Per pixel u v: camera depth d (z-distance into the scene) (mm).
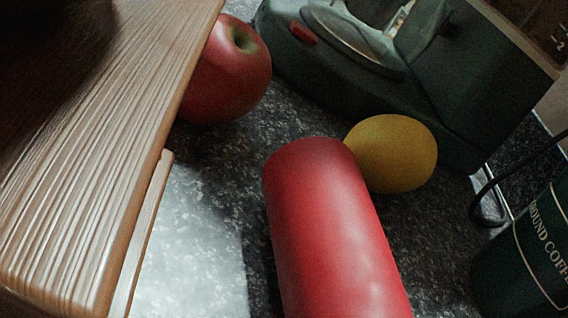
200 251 194
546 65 325
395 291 157
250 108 251
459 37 386
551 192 248
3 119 55
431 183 372
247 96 237
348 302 149
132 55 85
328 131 340
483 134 379
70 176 56
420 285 257
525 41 310
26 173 51
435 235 310
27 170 52
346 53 365
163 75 85
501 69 330
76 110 65
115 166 62
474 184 429
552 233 230
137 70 82
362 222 178
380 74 374
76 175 56
